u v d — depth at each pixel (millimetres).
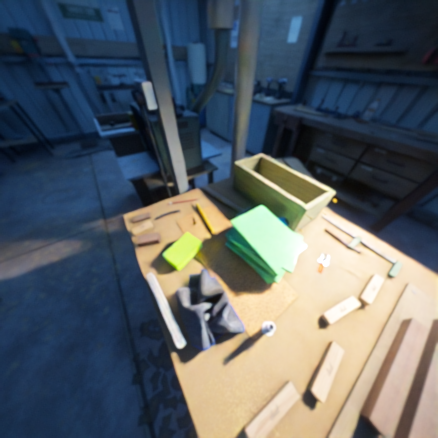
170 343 396
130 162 1062
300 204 553
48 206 1870
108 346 987
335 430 302
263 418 303
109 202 1953
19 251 1438
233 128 897
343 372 368
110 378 890
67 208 1855
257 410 324
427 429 286
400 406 326
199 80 3463
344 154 1666
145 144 1162
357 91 1847
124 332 1041
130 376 898
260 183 677
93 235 1590
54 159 2699
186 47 3301
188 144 924
